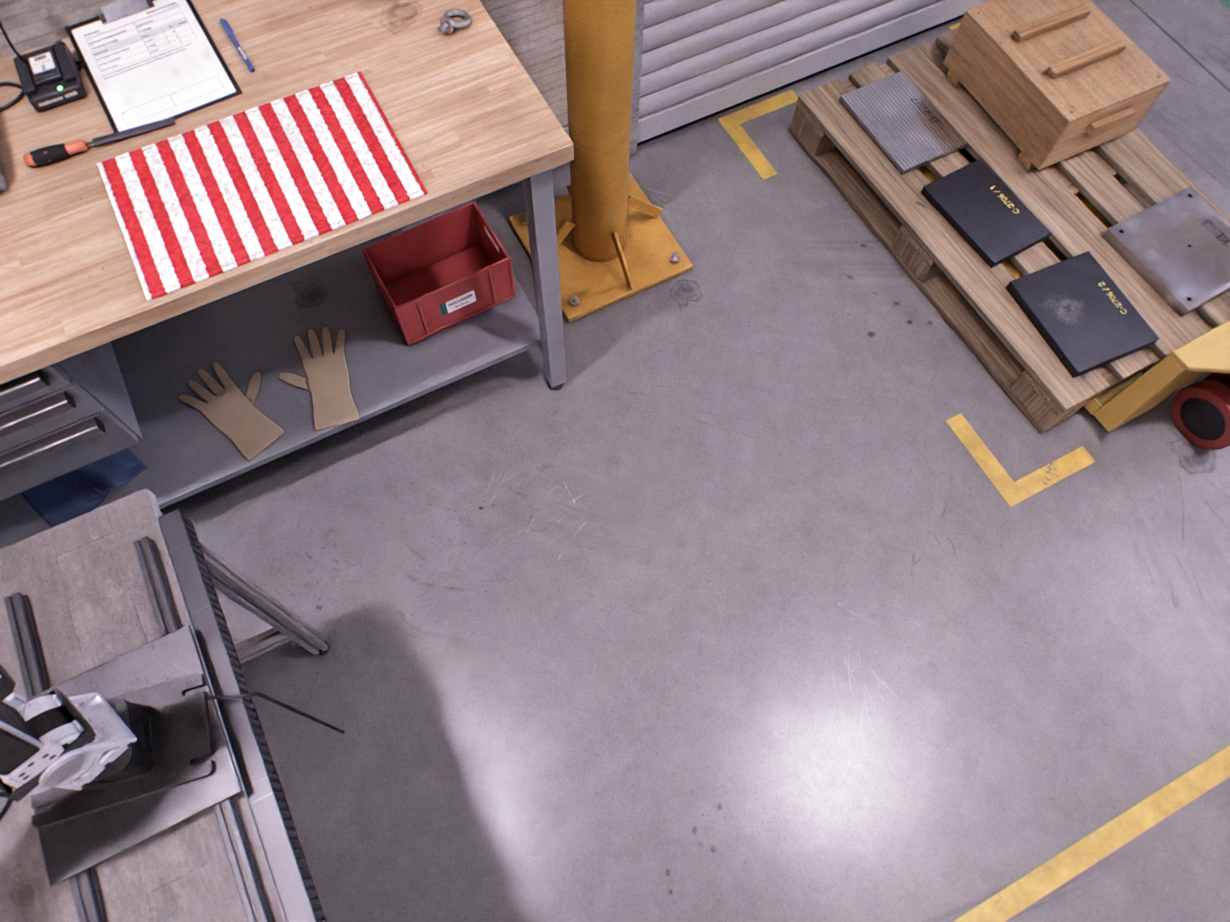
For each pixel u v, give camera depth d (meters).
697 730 1.983
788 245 2.541
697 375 2.362
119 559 1.196
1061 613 2.097
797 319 2.437
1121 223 2.355
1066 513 2.202
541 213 1.685
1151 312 2.279
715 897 1.844
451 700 2.008
